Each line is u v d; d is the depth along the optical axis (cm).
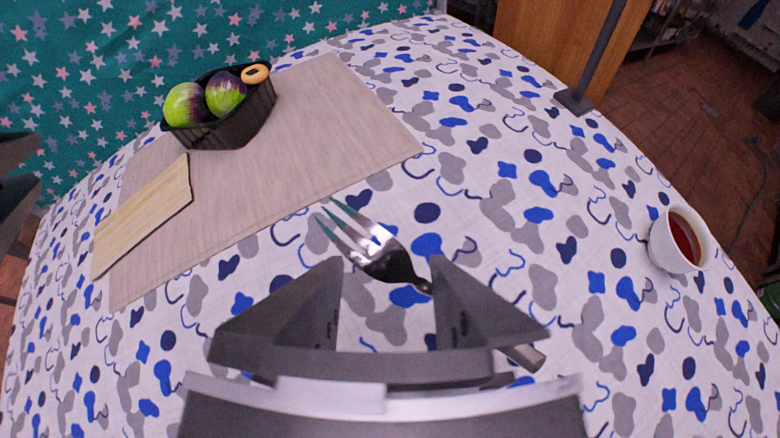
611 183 27.9
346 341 21.8
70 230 31.0
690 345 16.4
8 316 84.1
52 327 21.2
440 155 31.4
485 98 36.8
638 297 20.5
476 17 170.2
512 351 15.6
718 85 178.3
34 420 13.7
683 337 17.1
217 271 25.7
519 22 65.6
